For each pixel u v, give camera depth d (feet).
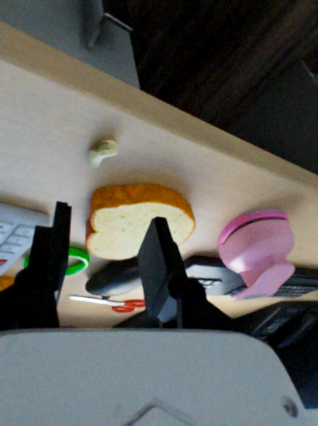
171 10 2.841
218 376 0.283
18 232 0.923
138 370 0.261
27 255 1.176
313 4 3.032
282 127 3.523
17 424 0.208
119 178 0.864
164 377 0.264
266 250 1.131
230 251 1.241
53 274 0.381
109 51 0.916
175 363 0.278
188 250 1.417
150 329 0.305
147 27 2.933
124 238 1.036
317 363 3.318
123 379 0.251
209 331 0.323
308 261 1.883
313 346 3.381
